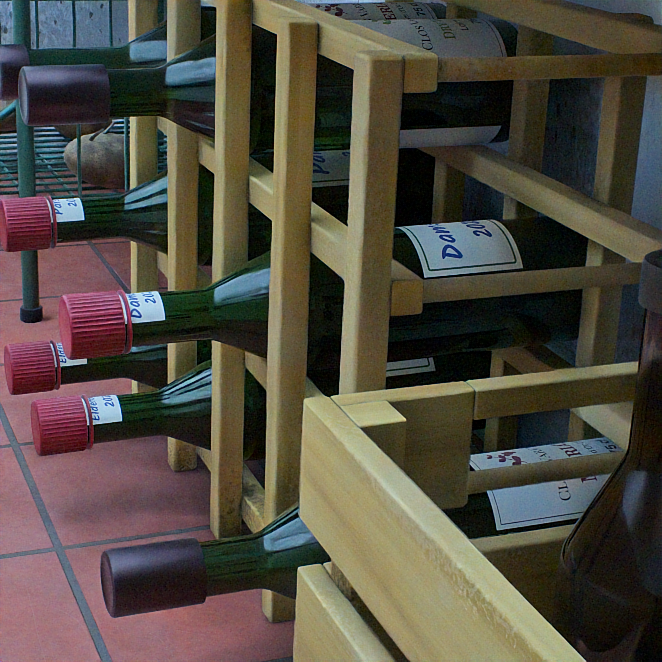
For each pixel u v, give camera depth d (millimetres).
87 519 882
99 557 838
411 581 473
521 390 581
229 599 799
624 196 766
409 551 472
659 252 523
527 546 610
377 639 534
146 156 970
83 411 852
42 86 776
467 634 436
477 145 885
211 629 770
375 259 613
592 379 592
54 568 824
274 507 753
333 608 553
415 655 475
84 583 810
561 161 904
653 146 809
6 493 910
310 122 687
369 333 624
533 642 399
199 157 880
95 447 980
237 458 848
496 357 900
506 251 790
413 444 571
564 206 775
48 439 844
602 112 762
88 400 858
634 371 600
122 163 1229
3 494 909
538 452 755
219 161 787
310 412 551
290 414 736
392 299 623
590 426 811
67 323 728
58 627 766
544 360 816
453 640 446
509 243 793
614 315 791
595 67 625
